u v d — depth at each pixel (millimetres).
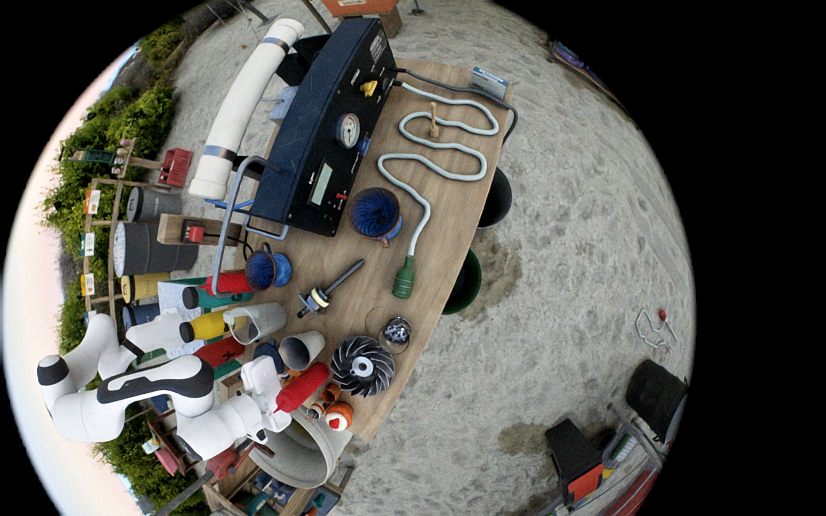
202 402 362
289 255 539
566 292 849
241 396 434
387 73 293
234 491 989
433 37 652
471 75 245
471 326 1097
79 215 1510
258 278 517
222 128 263
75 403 189
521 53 443
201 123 1493
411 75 297
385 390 521
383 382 464
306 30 886
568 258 808
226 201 1523
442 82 304
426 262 429
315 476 835
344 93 246
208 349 548
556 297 880
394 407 1362
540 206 814
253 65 213
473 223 377
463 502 1319
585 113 437
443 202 389
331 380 571
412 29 665
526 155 764
